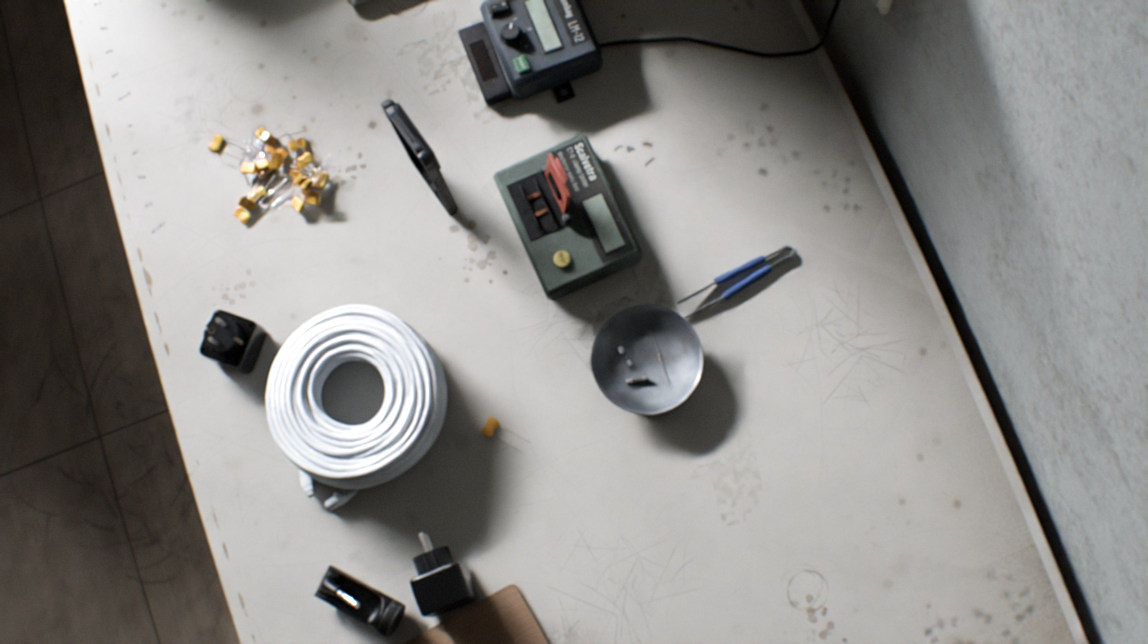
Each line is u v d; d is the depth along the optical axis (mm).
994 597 1092
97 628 1910
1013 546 1101
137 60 1301
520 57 1206
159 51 1300
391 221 1229
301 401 1134
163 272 1239
